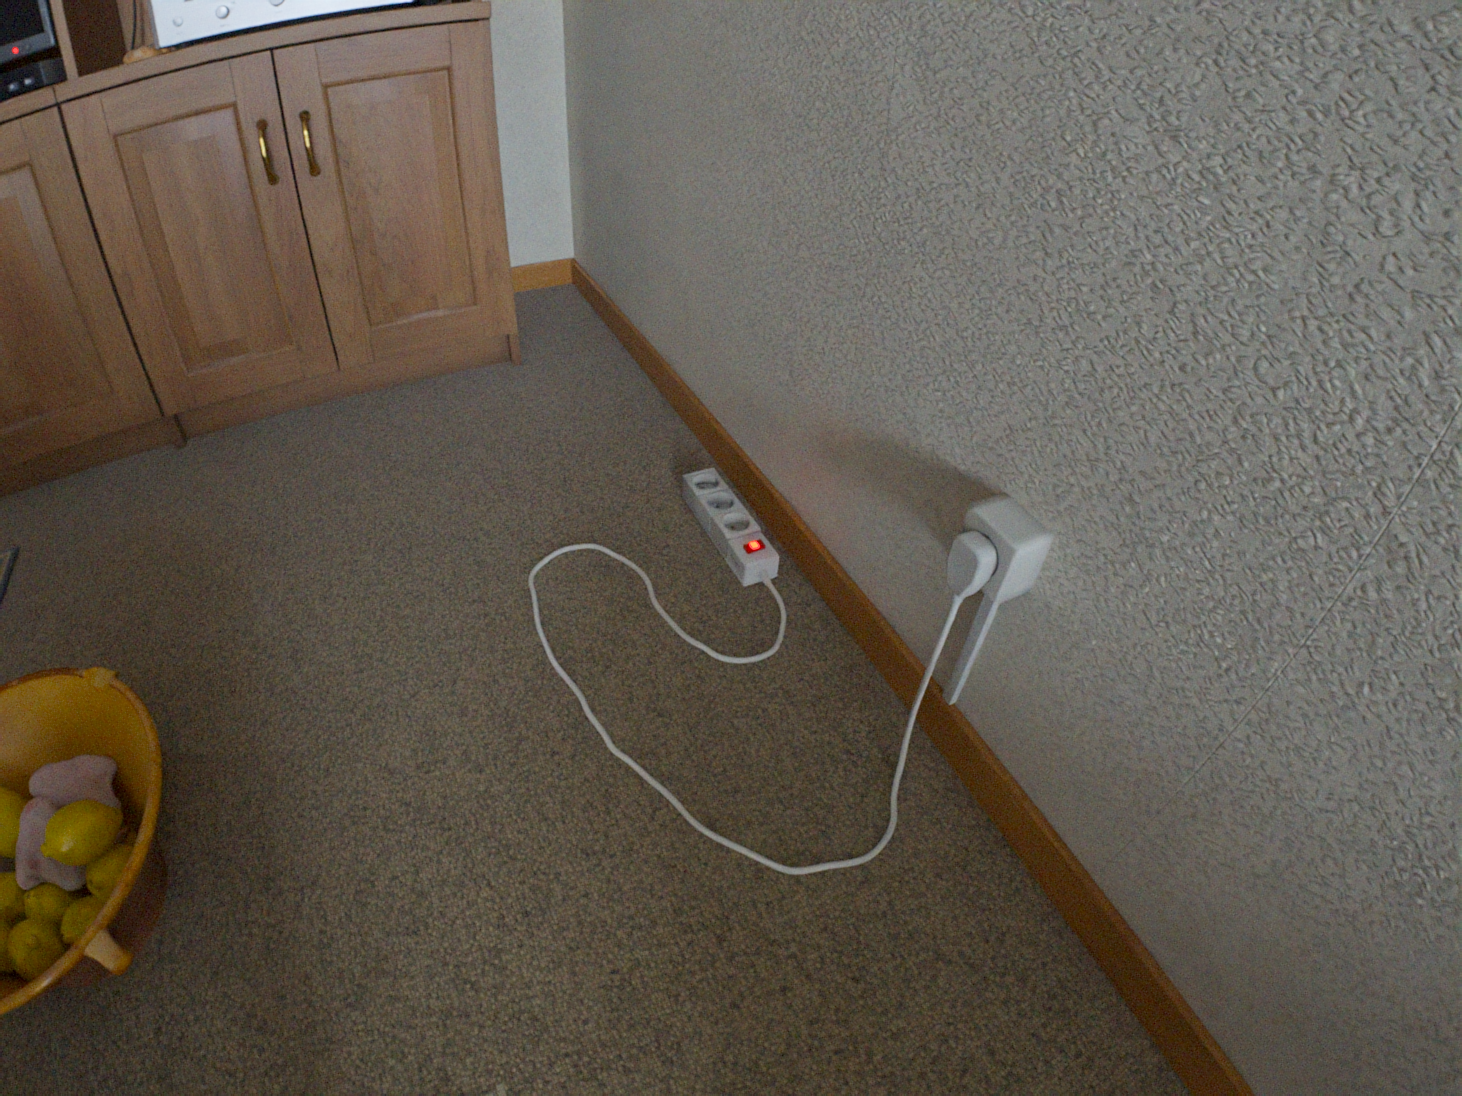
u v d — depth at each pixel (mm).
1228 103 317
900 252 646
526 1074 512
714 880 664
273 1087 469
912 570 772
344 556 996
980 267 557
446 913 619
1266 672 396
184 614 888
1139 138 382
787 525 1007
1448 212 227
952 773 761
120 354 1034
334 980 554
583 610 936
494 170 1165
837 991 580
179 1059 467
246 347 1155
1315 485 341
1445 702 279
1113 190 416
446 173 1135
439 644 880
